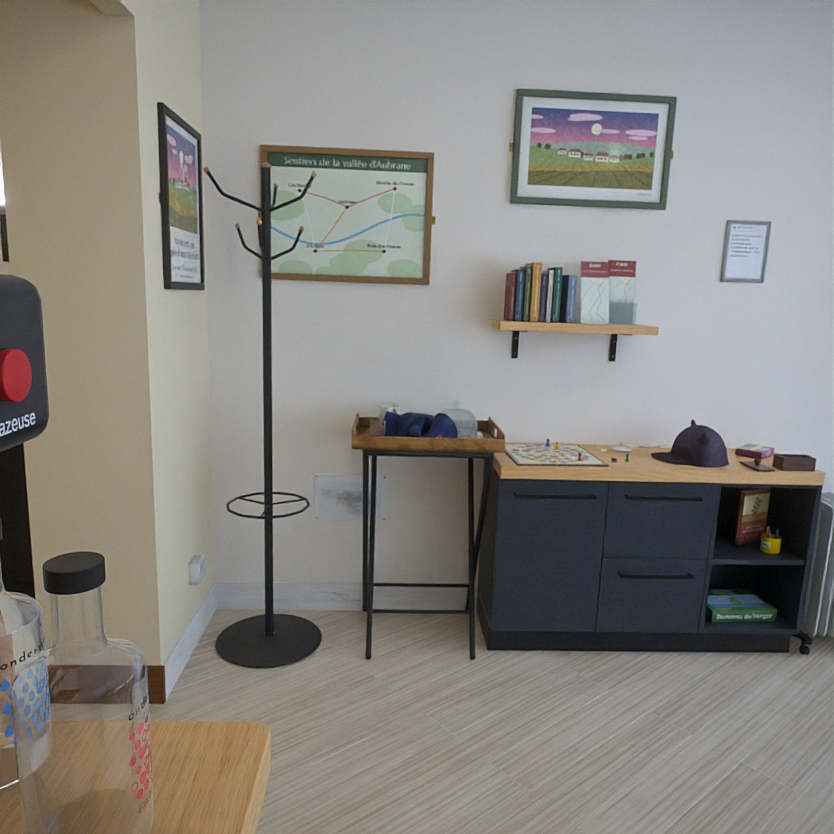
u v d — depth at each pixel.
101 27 1.810
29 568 2.741
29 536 2.716
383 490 2.767
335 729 2.076
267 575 2.521
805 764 1.993
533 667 2.465
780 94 2.554
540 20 2.466
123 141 1.867
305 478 2.751
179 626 2.356
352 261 2.585
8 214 1.888
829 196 2.634
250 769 0.618
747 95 2.549
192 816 0.561
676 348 2.720
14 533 2.711
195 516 2.521
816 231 2.658
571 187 2.571
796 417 2.799
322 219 2.551
